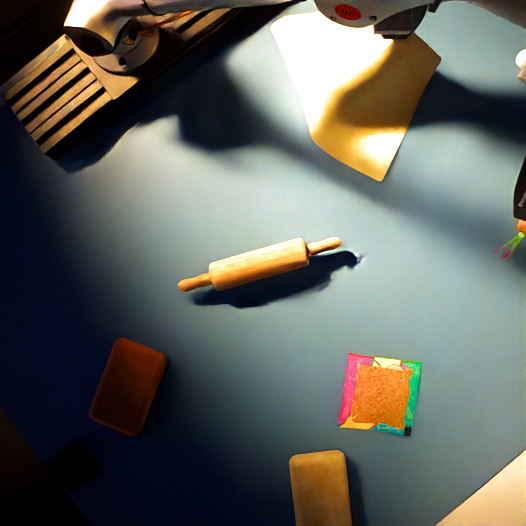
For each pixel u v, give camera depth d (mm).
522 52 695
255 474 709
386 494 707
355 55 648
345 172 724
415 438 710
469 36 731
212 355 715
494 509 643
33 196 725
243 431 711
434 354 714
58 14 1475
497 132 726
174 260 720
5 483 1424
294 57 696
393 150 723
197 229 722
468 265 719
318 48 692
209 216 723
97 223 723
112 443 711
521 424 710
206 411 713
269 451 710
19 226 723
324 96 678
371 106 705
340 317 717
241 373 714
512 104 727
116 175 725
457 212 721
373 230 721
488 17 732
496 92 728
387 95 701
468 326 716
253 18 733
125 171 725
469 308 716
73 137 711
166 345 716
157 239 722
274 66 730
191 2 487
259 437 711
